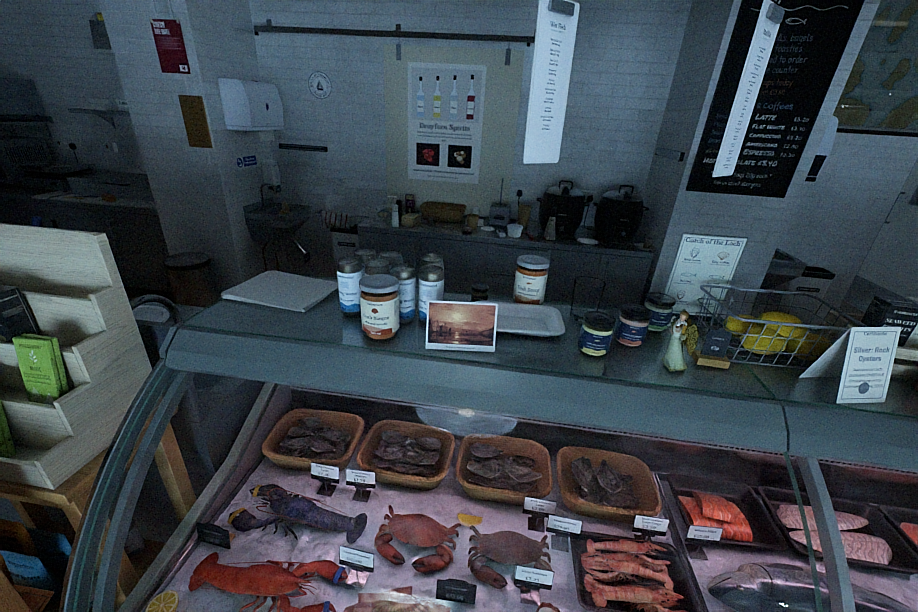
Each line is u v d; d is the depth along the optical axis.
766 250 2.607
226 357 0.832
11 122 3.350
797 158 2.348
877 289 4.156
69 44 3.341
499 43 2.907
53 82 3.499
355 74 3.130
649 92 2.905
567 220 2.935
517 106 3.021
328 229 3.725
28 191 3.390
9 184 3.592
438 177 3.329
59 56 3.395
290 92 3.255
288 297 1.008
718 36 2.225
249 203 3.280
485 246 2.913
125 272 3.477
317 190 3.578
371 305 0.818
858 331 0.729
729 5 2.138
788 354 0.897
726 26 2.149
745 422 0.728
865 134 2.829
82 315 0.833
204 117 2.741
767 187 2.440
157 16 2.519
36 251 0.850
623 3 2.708
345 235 3.543
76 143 3.670
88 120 3.602
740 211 2.529
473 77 2.979
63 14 3.246
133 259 3.403
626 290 2.904
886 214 3.023
